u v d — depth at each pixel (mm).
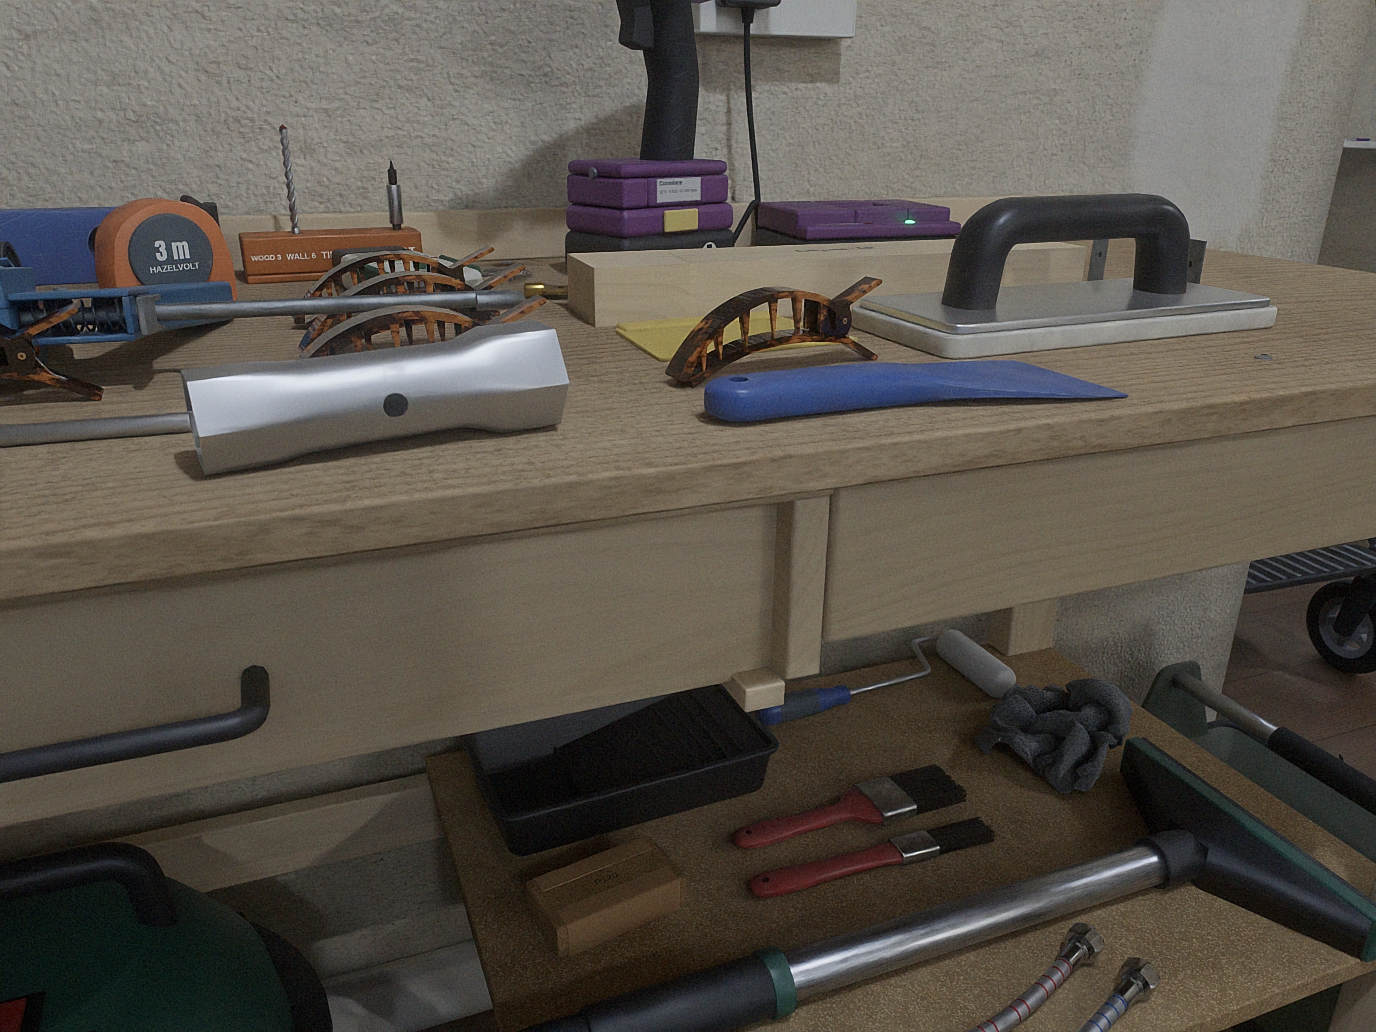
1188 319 588
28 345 427
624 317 609
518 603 432
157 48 761
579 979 746
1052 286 650
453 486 351
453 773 975
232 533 324
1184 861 821
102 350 539
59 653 371
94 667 377
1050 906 781
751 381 419
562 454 384
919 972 754
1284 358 543
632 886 793
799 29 897
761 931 791
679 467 375
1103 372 511
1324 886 788
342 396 364
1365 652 1834
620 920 779
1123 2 1044
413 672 425
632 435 407
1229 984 746
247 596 389
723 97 927
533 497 357
